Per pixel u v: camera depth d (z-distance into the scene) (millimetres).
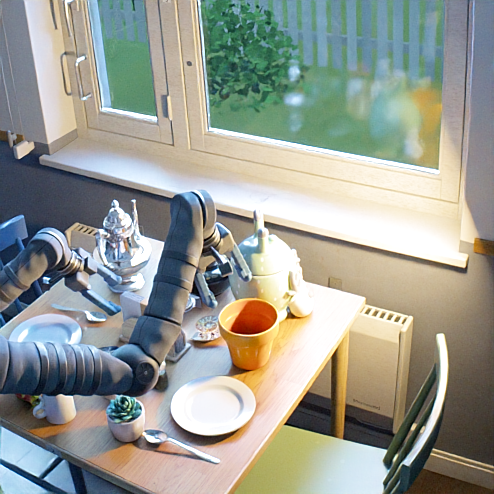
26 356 1342
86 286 1945
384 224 2181
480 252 1965
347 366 2250
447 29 1989
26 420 1782
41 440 1721
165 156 2710
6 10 2675
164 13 2492
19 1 2623
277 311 1855
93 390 1394
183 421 1711
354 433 2448
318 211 2288
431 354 2178
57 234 1918
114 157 2748
